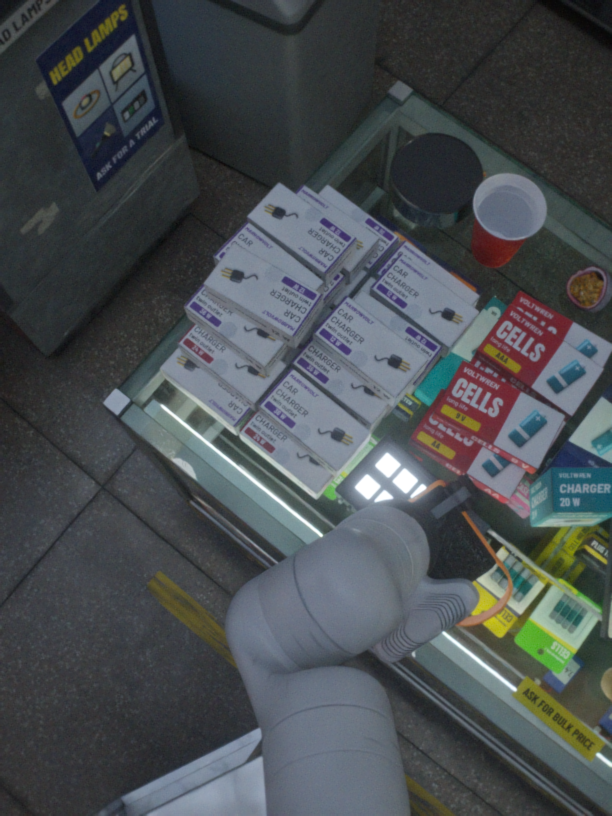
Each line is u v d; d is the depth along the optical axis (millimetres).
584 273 1010
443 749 1753
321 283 928
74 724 1767
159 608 1828
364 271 1007
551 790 1423
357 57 1852
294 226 944
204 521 1780
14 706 1776
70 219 1616
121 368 1961
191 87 1825
